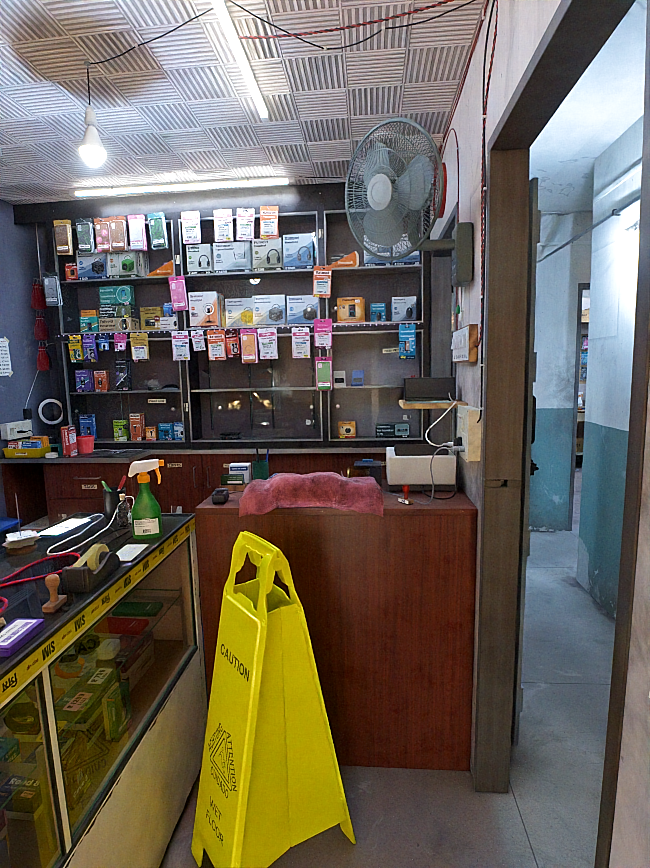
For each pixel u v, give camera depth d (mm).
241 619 1261
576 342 3915
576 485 5700
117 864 1097
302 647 1269
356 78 1700
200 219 2740
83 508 2723
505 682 1527
